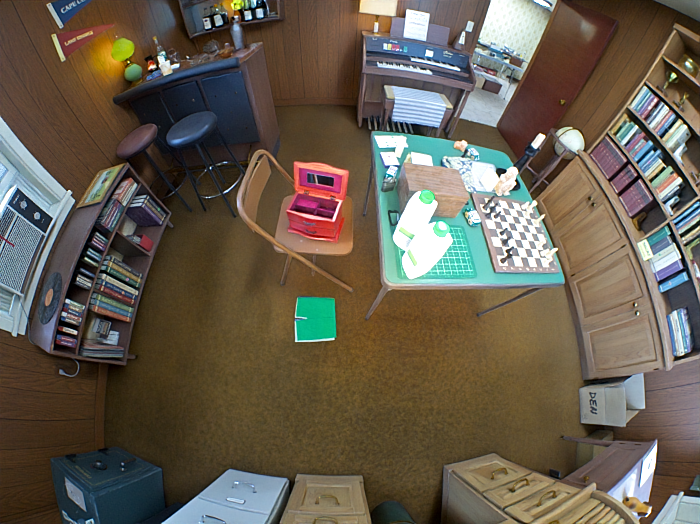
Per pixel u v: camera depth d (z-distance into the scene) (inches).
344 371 46.92
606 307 40.60
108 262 35.14
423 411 43.38
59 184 24.74
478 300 55.72
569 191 54.22
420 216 23.30
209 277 54.56
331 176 34.78
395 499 33.87
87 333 34.25
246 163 63.59
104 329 37.95
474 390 45.40
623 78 26.03
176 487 29.62
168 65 34.54
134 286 44.38
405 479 36.18
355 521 20.88
